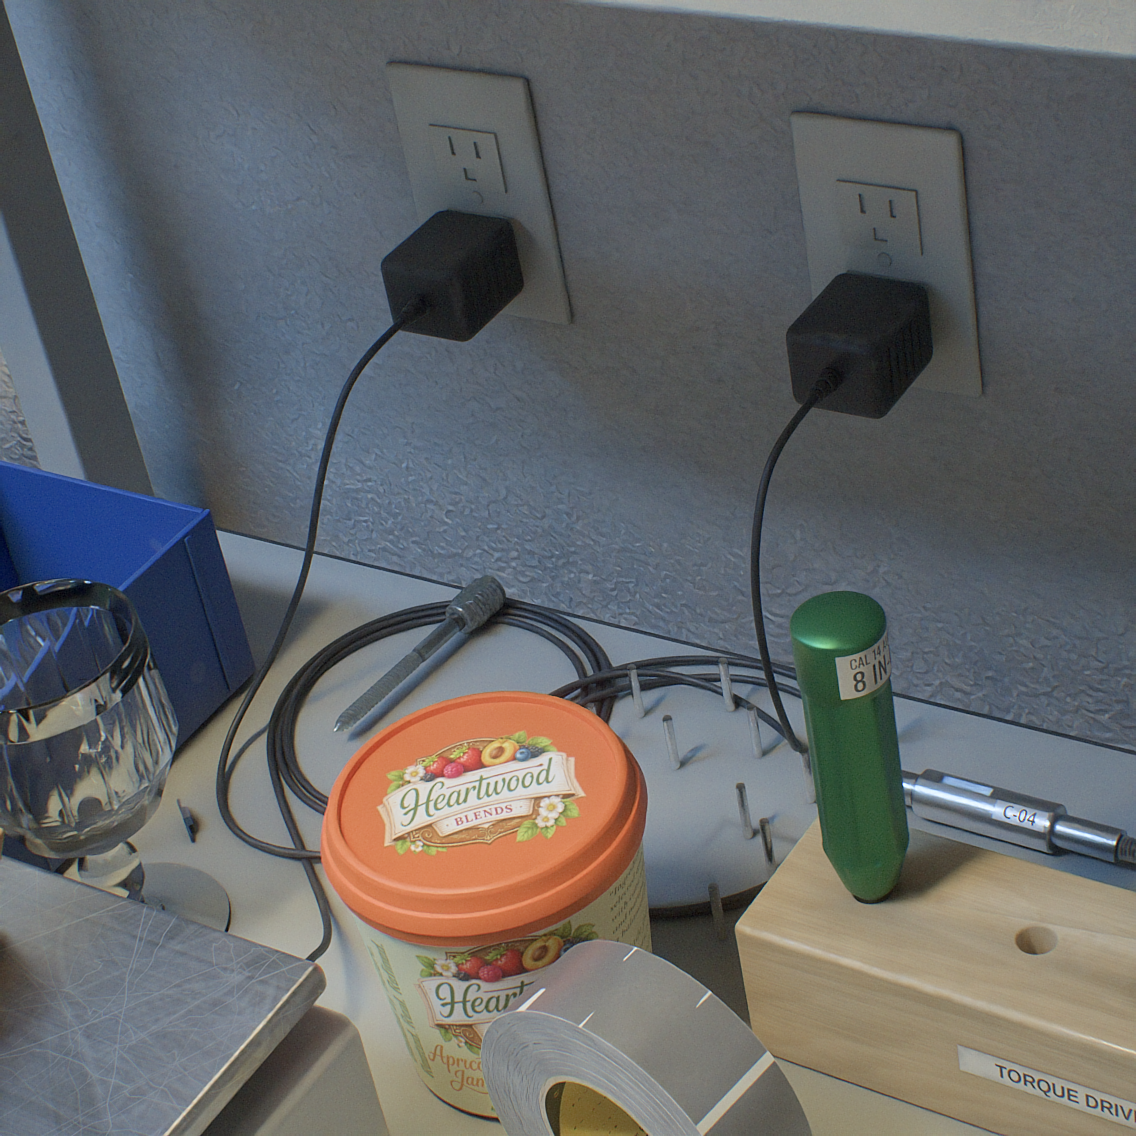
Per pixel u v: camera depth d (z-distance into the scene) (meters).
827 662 0.829
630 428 1.128
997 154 0.947
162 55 1.150
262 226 1.179
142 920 0.876
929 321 0.994
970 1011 0.857
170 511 1.127
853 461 1.070
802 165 0.991
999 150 0.945
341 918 1.029
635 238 1.063
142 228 1.225
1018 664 1.086
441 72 1.062
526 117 1.051
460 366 1.163
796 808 1.038
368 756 0.923
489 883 0.855
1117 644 1.051
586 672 1.131
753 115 0.995
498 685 1.134
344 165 1.129
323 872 1.053
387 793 0.906
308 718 1.137
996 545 1.055
